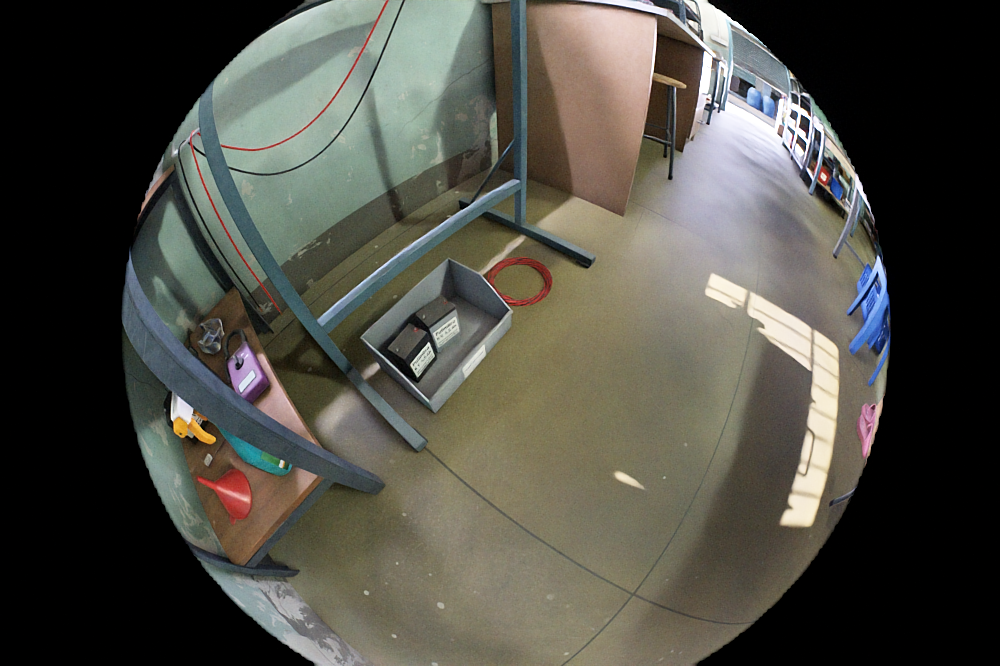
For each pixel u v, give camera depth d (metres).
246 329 0.492
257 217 0.569
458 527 0.477
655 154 1.345
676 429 0.564
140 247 0.235
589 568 0.422
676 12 1.111
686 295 0.771
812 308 0.741
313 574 0.387
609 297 0.769
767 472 0.471
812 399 0.550
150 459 0.164
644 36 0.465
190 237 0.411
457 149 1.002
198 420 0.342
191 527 0.188
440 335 0.643
